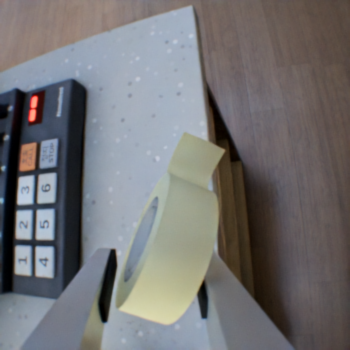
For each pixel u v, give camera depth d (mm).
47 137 366
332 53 1168
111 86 392
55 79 432
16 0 2017
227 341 65
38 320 362
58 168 350
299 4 1258
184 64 361
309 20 1228
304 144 1144
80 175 381
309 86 1178
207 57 1361
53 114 370
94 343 77
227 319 73
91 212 364
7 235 351
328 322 988
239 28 1336
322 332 988
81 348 64
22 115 394
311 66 1190
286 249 1093
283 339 64
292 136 1166
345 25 1168
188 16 374
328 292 1011
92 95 400
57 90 377
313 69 1184
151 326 312
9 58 1875
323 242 1052
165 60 372
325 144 1116
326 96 1146
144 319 316
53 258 324
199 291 94
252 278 1018
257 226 1146
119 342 320
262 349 61
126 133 369
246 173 1201
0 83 480
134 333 317
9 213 358
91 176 374
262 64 1265
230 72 1308
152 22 392
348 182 1060
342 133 1100
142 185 348
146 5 1551
